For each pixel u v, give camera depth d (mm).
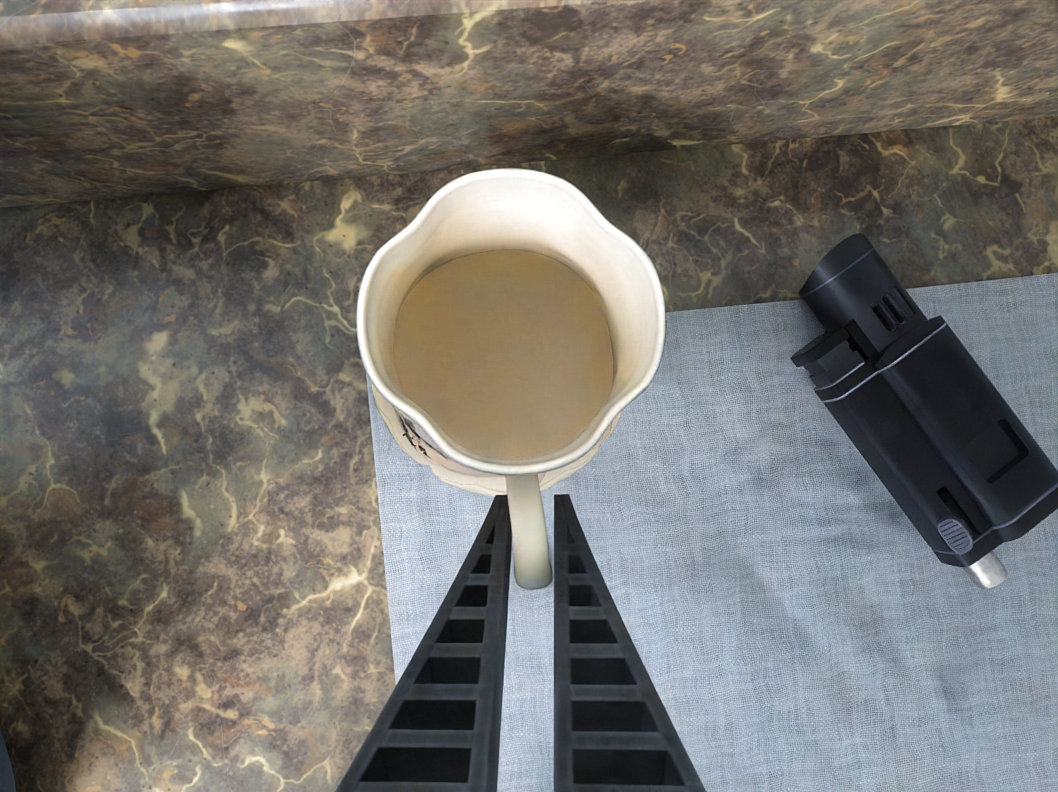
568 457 169
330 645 255
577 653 155
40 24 169
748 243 276
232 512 258
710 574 264
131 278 263
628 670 152
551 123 241
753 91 235
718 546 265
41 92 191
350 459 261
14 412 257
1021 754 264
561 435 253
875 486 270
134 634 252
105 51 177
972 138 285
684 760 133
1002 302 279
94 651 251
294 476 260
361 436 262
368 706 254
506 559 183
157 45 177
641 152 273
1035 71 243
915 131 284
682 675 260
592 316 252
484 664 153
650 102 234
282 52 185
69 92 193
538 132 247
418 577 258
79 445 257
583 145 261
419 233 175
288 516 259
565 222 191
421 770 142
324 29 178
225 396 261
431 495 261
